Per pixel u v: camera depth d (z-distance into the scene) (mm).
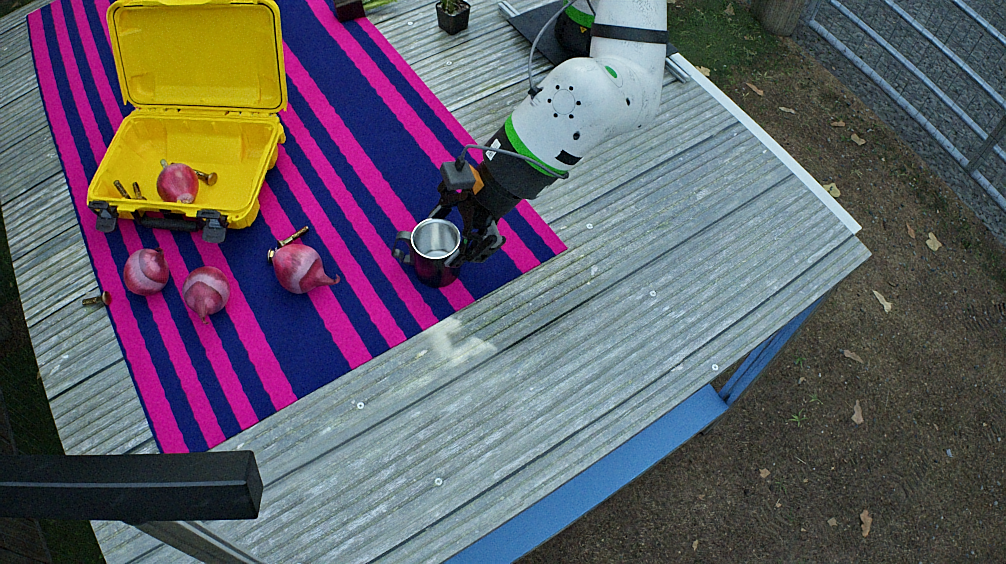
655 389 1003
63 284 1045
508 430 963
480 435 957
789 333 1373
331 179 1168
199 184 1144
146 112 1138
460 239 1116
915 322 2134
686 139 1257
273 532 872
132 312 1022
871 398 1988
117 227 1103
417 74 1312
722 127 1279
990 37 3076
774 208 1185
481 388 993
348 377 992
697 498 1822
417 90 1284
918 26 2235
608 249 1123
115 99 1260
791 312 1078
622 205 1170
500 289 1077
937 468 1870
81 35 1370
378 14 1405
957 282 2228
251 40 1072
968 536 1755
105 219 1035
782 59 2766
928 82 2321
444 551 873
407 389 987
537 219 1143
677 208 1173
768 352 1466
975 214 2403
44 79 1295
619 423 974
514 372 1008
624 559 1733
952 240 2326
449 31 1368
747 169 1228
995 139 2148
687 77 1323
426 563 864
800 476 1858
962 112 2248
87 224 1104
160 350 992
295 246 1016
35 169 1169
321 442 940
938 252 2292
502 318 1052
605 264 1109
